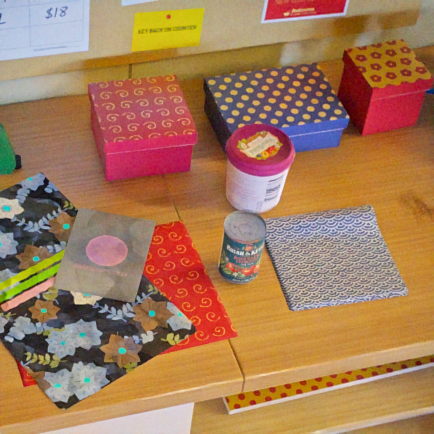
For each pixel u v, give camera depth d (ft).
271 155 5.700
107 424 5.327
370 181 6.142
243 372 5.236
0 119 6.347
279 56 6.733
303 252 5.756
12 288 5.508
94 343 5.303
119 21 6.161
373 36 6.815
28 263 5.622
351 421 6.196
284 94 6.245
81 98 6.502
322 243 5.804
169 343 5.322
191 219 5.886
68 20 6.060
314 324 5.448
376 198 6.055
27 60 6.197
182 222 5.868
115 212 5.896
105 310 5.441
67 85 6.463
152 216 5.888
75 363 5.220
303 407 6.244
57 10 5.990
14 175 6.048
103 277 5.577
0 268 5.592
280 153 5.713
